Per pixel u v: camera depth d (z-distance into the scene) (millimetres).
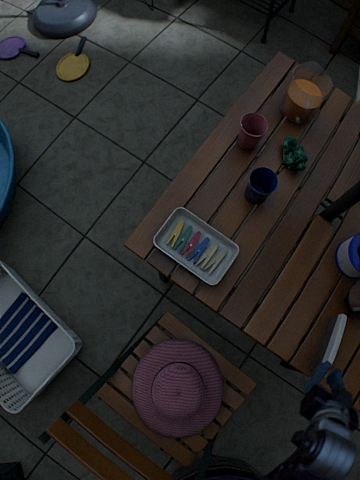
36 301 1348
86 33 1945
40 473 1415
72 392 1508
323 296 884
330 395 562
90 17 1897
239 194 942
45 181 1725
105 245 1656
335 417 506
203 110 1823
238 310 875
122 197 1709
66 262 1637
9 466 1356
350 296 788
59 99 1834
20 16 1992
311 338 860
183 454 1037
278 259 904
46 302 1595
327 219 943
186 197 938
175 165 1749
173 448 1042
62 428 755
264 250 909
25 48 1924
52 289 1608
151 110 1819
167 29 1955
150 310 1594
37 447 1446
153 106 1824
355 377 836
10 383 1439
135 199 1707
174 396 989
